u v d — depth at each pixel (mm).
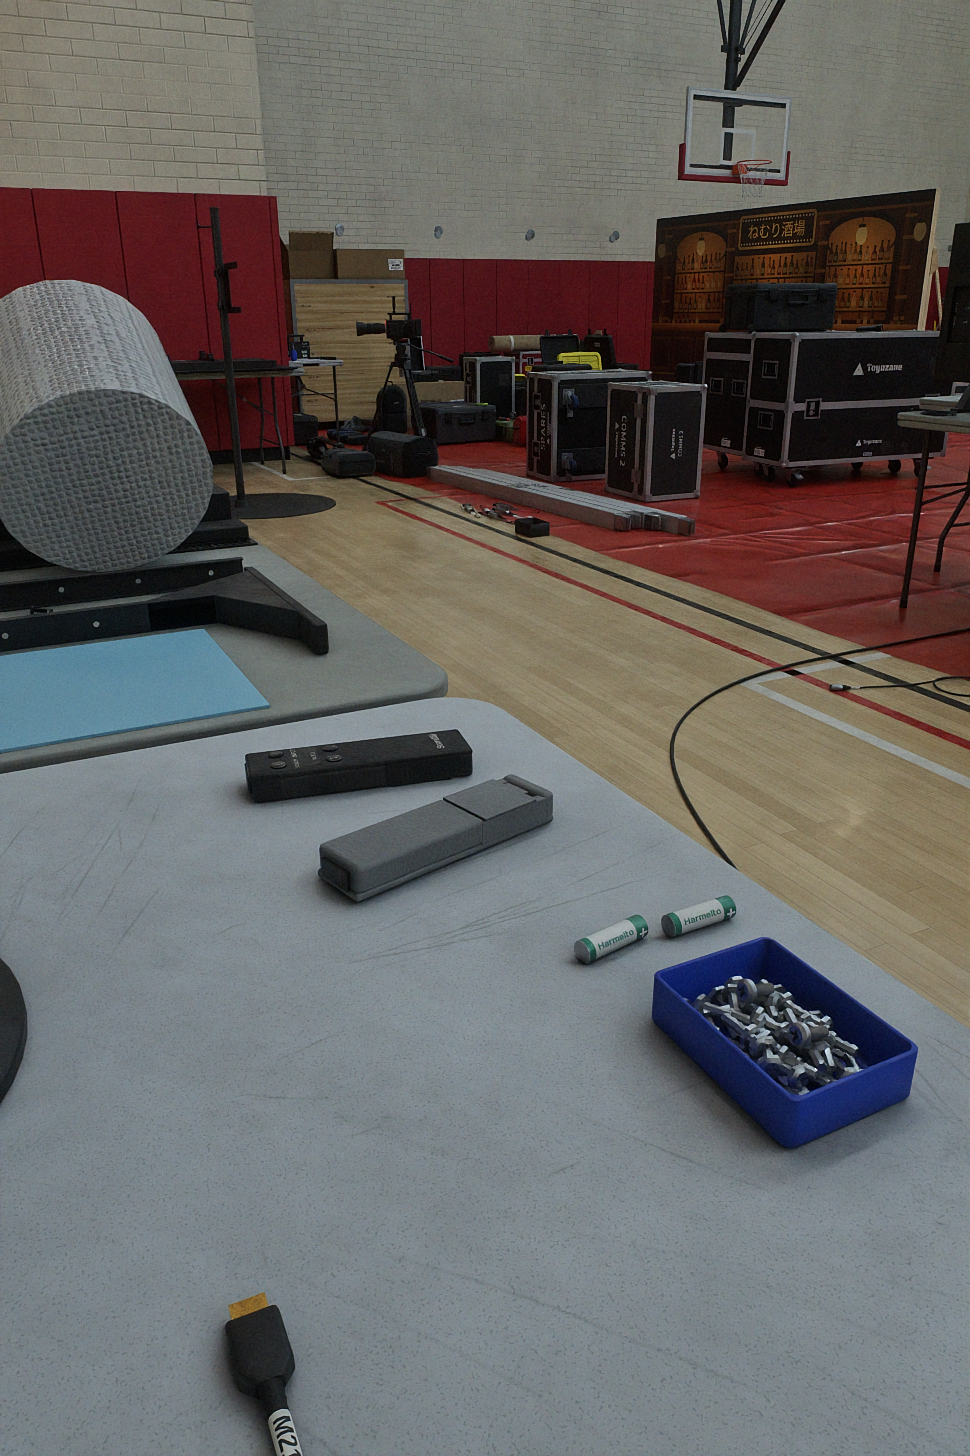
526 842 743
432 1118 489
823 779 2583
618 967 600
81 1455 344
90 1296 400
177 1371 371
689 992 560
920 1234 424
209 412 7991
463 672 3380
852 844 2267
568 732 2889
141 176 7303
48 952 619
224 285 5840
